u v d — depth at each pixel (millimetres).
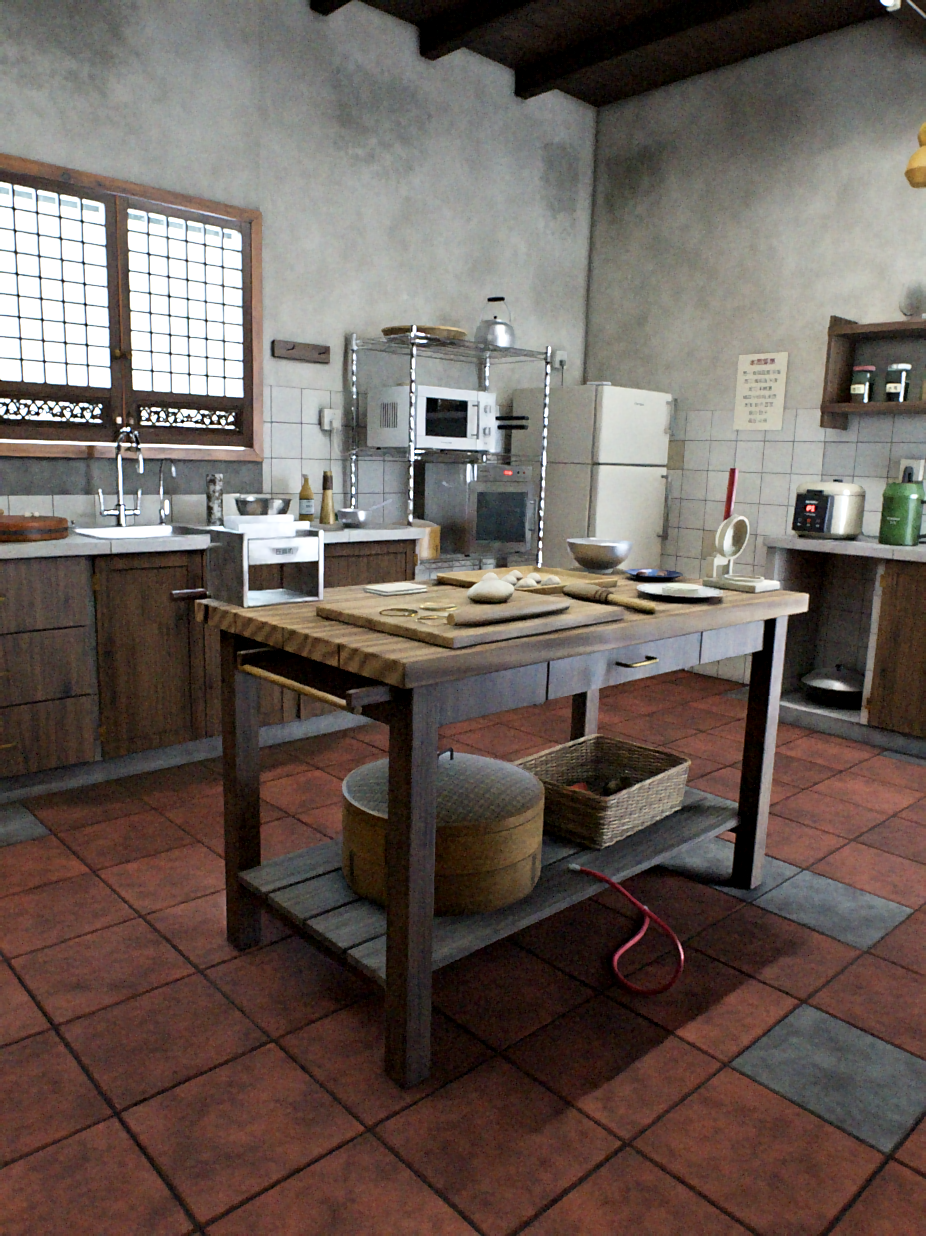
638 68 4347
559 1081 1587
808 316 4112
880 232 3839
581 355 5069
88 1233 1243
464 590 1958
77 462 3291
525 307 4714
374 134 3929
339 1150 1411
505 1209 1309
